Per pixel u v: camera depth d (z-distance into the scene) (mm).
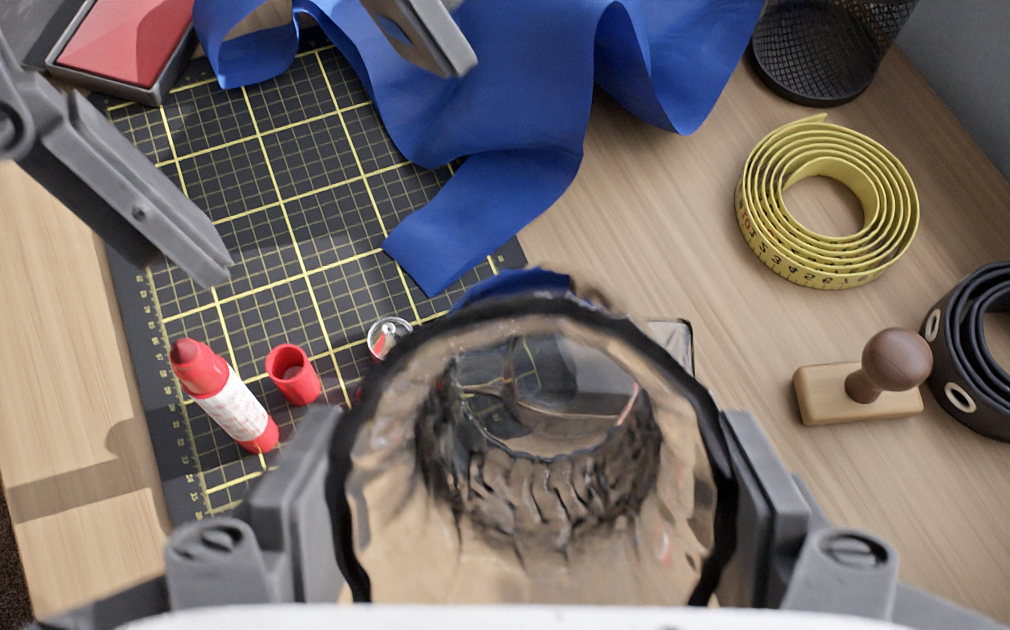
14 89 140
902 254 505
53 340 466
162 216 156
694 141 533
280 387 427
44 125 149
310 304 476
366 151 518
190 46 536
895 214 503
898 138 539
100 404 452
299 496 130
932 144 538
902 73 560
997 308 485
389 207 503
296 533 128
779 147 519
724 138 534
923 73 621
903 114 546
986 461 456
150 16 537
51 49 538
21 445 442
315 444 144
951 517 443
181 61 531
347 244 492
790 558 126
